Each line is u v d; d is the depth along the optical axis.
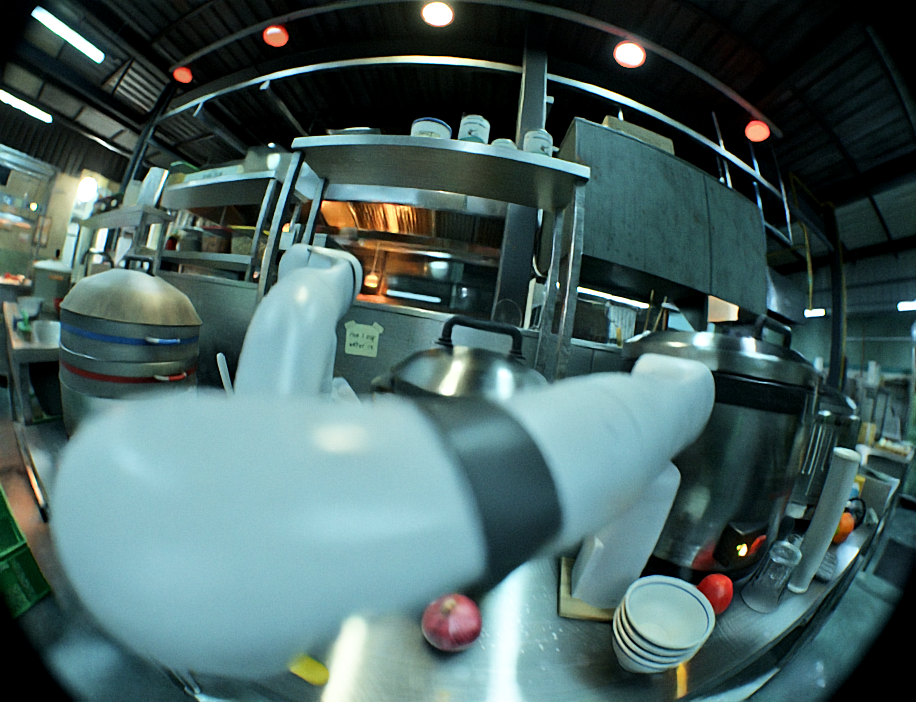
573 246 0.578
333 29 1.598
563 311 0.589
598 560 0.271
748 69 0.846
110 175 2.414
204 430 0.058
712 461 0.271
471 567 0.063
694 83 1.336
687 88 1.430
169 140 2.834
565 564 0.348
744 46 0.668
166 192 0.944
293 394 0.165
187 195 1.018
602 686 0.133
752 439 0.236
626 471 0.114
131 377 0.380
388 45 1.588
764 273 0.795
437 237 3.458
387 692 0.135
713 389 0.239
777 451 0.211
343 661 0.159
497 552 0.068
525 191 0.698
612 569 0.253
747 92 1.055
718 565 0.223
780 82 0.647
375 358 0.819
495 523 0.072
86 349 0.286
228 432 0.062
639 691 0.110
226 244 1.011
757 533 0.194
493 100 2.514
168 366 0.483
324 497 0.059
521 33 1.558
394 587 0.051
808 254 1.206
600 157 0.834
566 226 0.905
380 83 2.383
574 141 0.855
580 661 0.174
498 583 0.317
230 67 1.802
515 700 0.134
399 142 0.578
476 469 0.081
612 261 0.833
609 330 1.280
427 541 0.062
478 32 1.651
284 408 0.081
